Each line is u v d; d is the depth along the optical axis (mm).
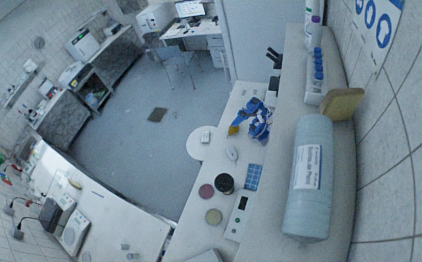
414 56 140
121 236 895
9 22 1463
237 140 1089
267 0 802
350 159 346
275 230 315
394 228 142
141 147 2430
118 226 937
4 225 562
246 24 983
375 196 224
